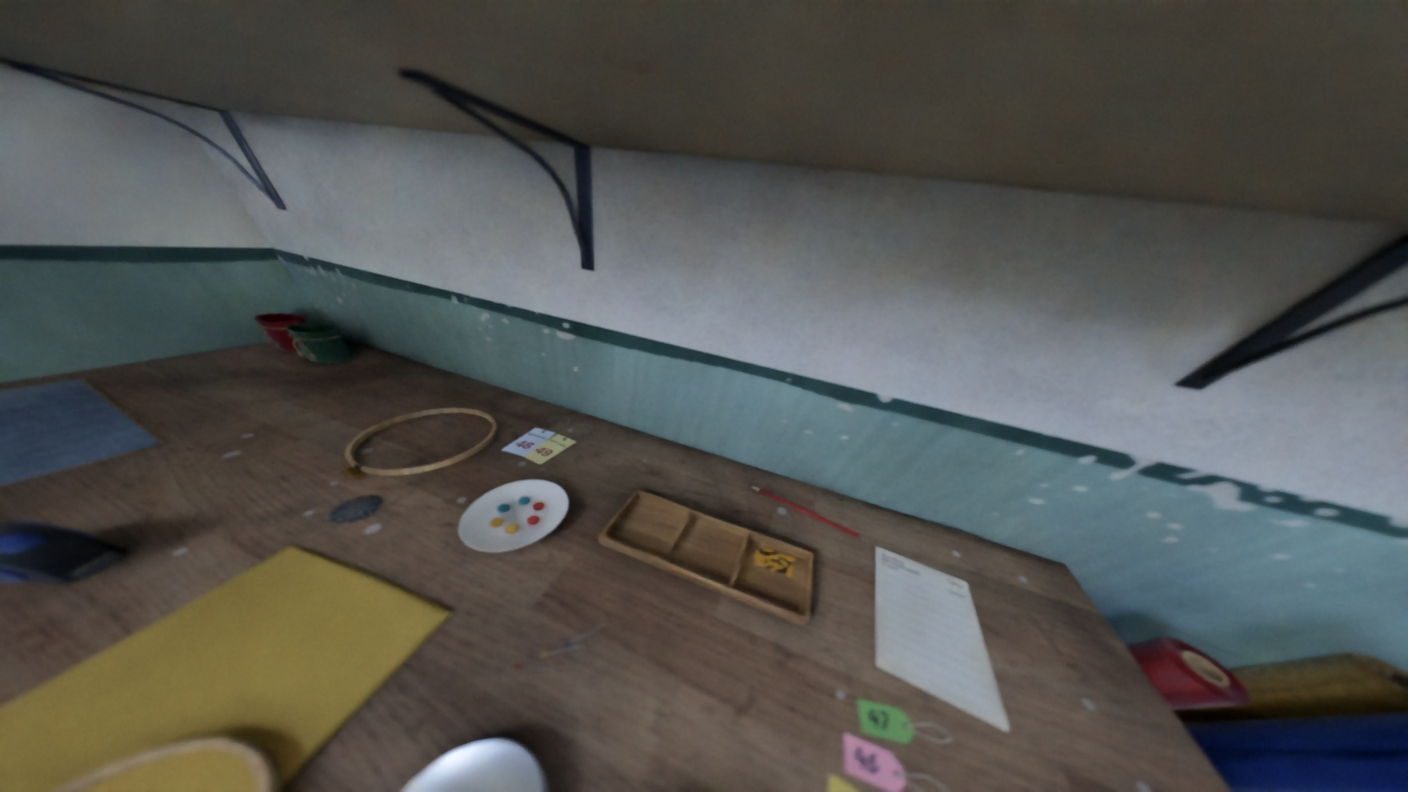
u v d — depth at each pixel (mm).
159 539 300
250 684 223
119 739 195
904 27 95
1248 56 87
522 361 566
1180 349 264
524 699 237
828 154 229
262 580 280
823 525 427
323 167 458
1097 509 369
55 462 354
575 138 299
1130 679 307
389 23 139
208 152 521
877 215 279
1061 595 381
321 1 130
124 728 199
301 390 535
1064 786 235
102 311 498
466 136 361
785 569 355
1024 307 282
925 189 259
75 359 495
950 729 255
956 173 228
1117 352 279
